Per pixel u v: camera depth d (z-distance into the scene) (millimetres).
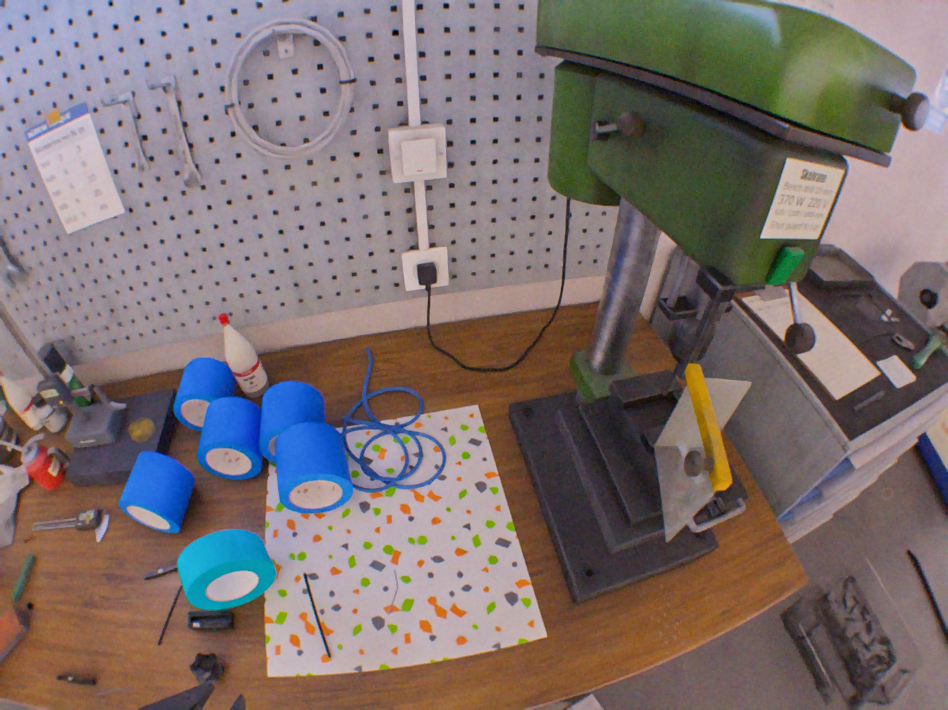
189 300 703
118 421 662
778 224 231
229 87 452
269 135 545
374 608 510
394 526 601
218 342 841
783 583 489
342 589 528
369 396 778
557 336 899
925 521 1207
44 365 518
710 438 254
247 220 633
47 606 424
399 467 676
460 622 499
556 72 416
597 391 564
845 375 605
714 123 230
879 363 629
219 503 615
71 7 290
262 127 533
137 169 506
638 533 417
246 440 605
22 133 375
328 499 610
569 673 443
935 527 1170
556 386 798
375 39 483
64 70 347
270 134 544
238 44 432
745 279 263
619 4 252
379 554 569
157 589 493
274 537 579
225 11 391
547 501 593
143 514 547
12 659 338
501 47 525
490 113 602
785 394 632
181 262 646
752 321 706
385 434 717
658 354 857
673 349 393
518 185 705
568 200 632
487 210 729
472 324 929
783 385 636
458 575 548
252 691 409
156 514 511
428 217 715
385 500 633
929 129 730
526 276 852
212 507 608
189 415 691
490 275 832
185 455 679
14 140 374
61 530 531
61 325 637
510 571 550
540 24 396
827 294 805
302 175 607
